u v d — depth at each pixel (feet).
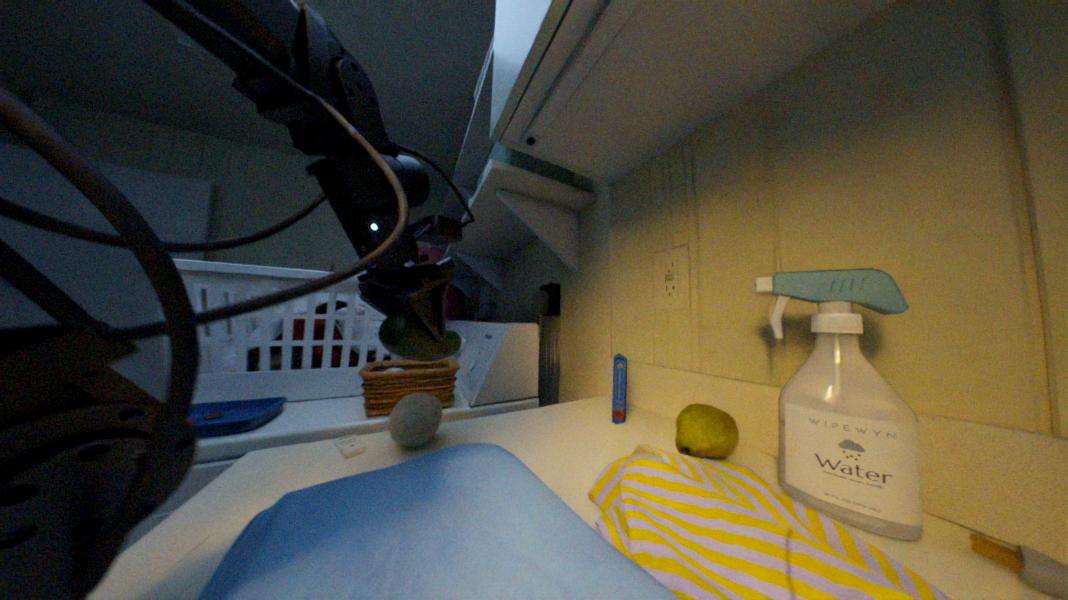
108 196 0.191
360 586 0.339
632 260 1.677
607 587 0.292
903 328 0.680
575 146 1.460
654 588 0.298
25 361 0.219
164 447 0.244
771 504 0.555
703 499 0.548
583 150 1.493
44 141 0.168
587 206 2.131
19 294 3.684
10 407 0.213
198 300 1.407
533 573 0.349
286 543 0.402
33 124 0.165
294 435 1.063
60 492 0.229
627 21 0.777
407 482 0.597
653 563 0.444
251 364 1.606
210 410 1.156
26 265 0.217
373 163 0.697
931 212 0.642
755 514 0.487
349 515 0.470
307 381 1.444
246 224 5.497
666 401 1.349
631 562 0.358
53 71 3.670
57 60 3.506
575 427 1.218
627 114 1.206
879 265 0.726
